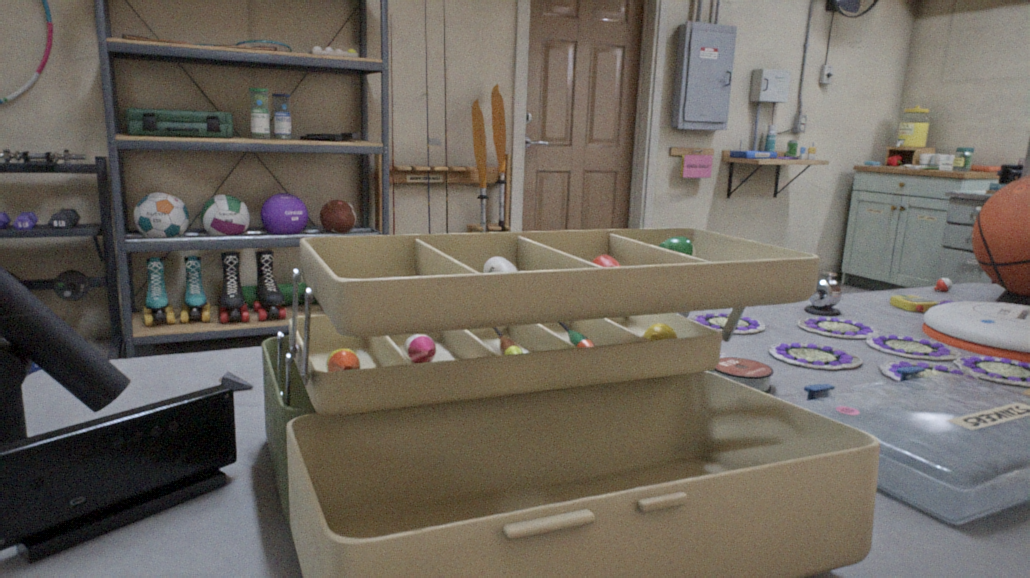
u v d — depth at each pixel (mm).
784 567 451
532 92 4225
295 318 503
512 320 415
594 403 613
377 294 378
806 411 538
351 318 376
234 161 3524
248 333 3296
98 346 3337
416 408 550
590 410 612
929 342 1117
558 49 4239
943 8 5024
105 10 3137
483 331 671
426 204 3980
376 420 539
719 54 4455
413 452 555
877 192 5045
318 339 612
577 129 4401
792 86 4890
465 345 591
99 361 662
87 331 3416
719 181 4803
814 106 5010
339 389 476
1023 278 1330
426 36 3731
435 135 3918
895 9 5129
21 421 650
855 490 466
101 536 541
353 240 515
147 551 524
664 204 4656
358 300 375
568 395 602
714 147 4726
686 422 653
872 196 5055
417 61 3792
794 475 443
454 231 4084
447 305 395
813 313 1287
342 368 514
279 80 3531
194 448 599
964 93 4928
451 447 567
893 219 4921
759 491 434
